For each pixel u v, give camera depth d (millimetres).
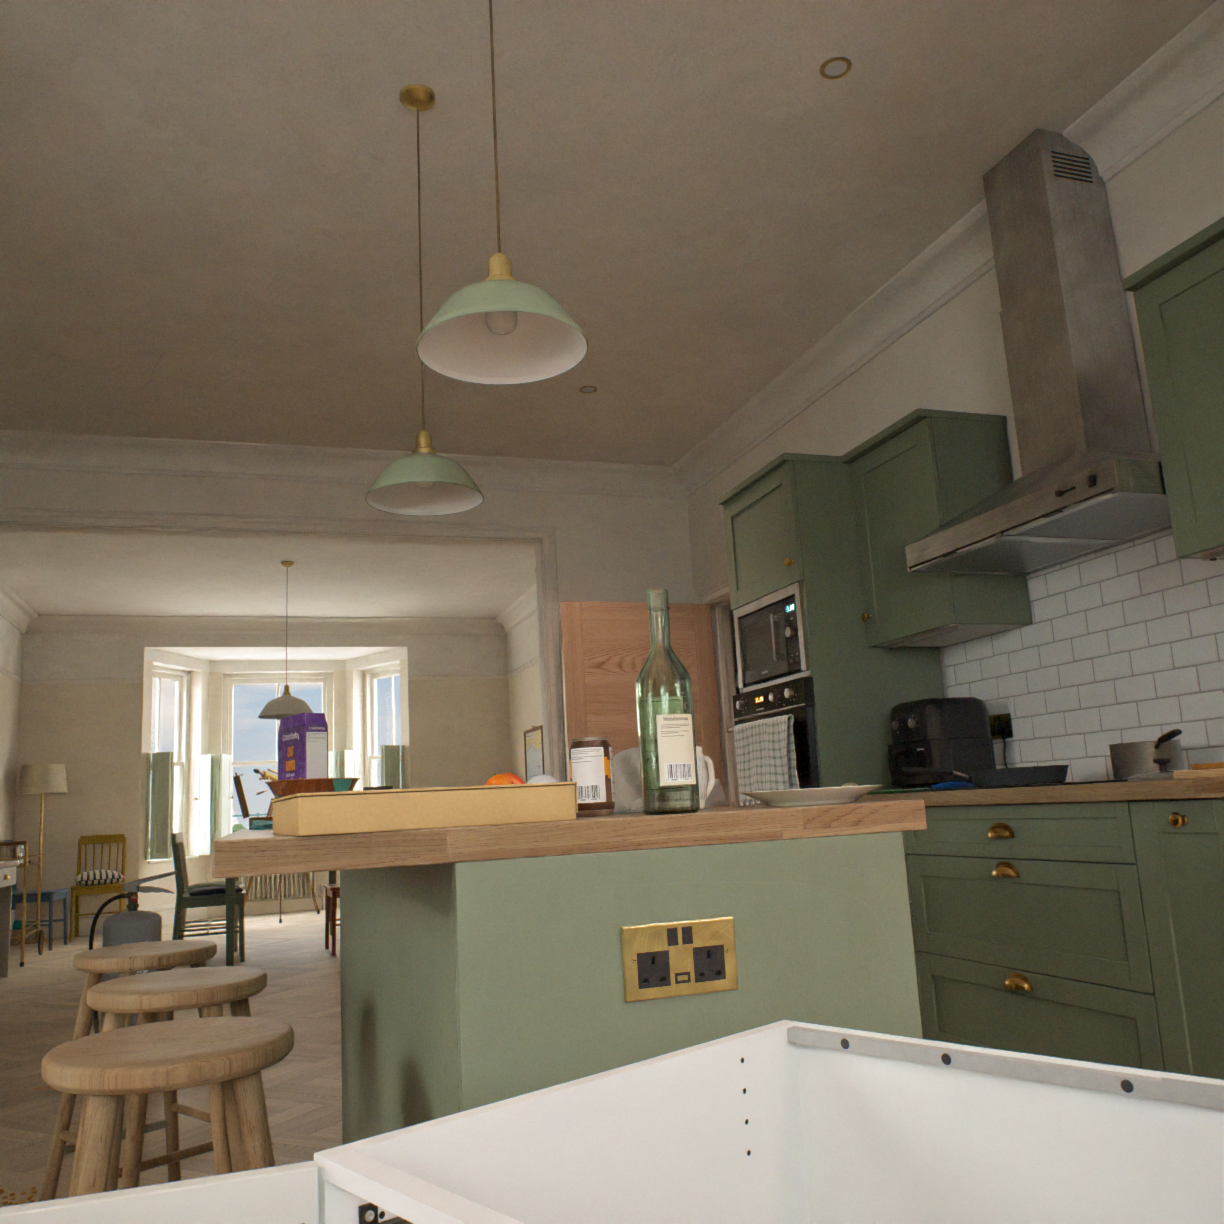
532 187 3330
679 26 2661
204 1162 2835
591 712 5614
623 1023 1201
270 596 9187
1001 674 3638
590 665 5665
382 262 3734
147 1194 609
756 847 1296
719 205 3488
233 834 1591
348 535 5664
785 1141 938
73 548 7278
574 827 1228
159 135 2969
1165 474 2582
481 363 1936
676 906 1249
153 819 9588
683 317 4292
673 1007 1223
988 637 3705
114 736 9571
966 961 2895
